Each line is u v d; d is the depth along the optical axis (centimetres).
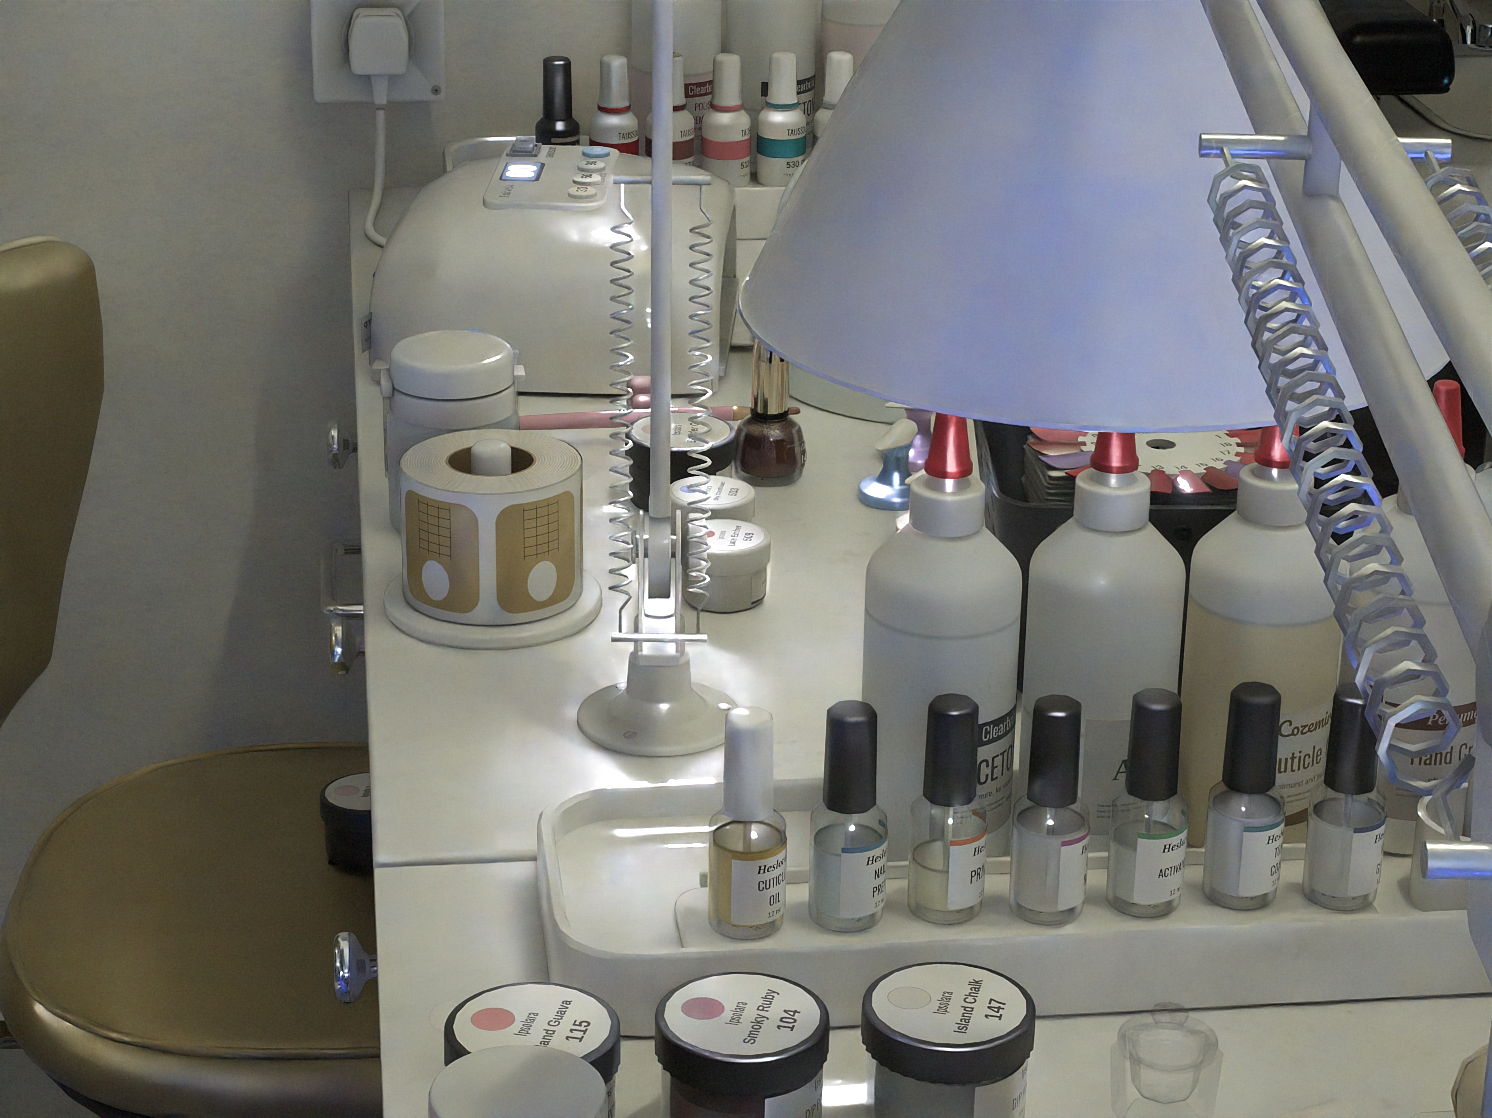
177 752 218.8
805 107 199.7
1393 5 356.1
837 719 107.9
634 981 108.0
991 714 113.6
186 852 173.1
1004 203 75.4
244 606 215.2
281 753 186.5
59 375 175.2
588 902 113.7
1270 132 52.0
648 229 168.8
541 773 127.6
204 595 214.6
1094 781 114.8
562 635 139.5
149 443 210.0
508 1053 96.5
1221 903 112.9
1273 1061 108.3
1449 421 113.4
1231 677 114.5
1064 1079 107.0
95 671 215.7
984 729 113.6
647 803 119.6
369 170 204.7
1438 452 39.8
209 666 216.6
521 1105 93.8
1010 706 114.5
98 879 171.0
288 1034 157.6
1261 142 48.5
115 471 210.4
